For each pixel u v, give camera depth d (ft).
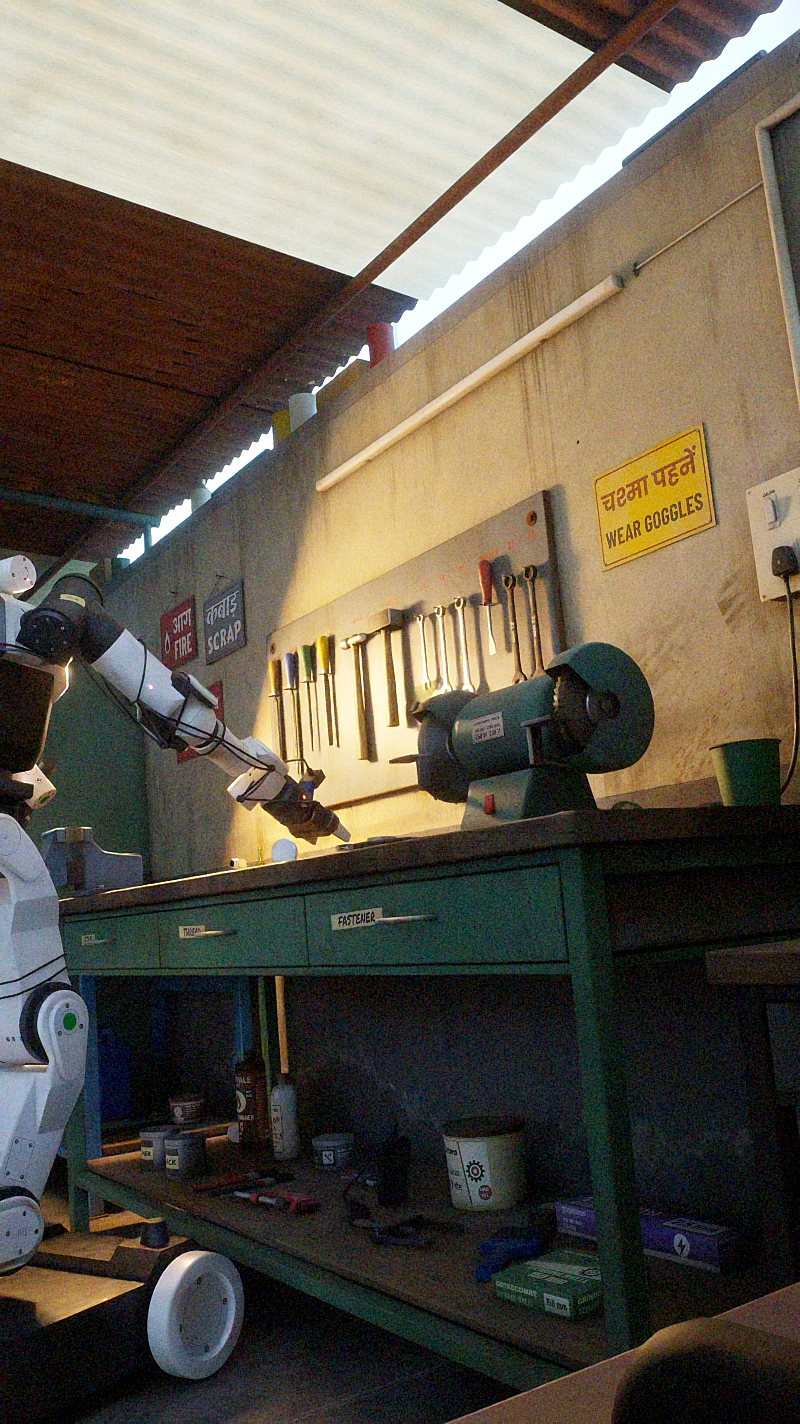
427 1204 7.437
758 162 6.631
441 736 6.066
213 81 7.691
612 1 7.184
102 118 8.000
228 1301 6.581
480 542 8.630
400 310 10.737
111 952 8.954
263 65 7.595
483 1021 8.541
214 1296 6.496
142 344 11.138
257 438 13.177
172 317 10.619
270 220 9.240
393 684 9.385
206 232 9.430
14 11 7.098
